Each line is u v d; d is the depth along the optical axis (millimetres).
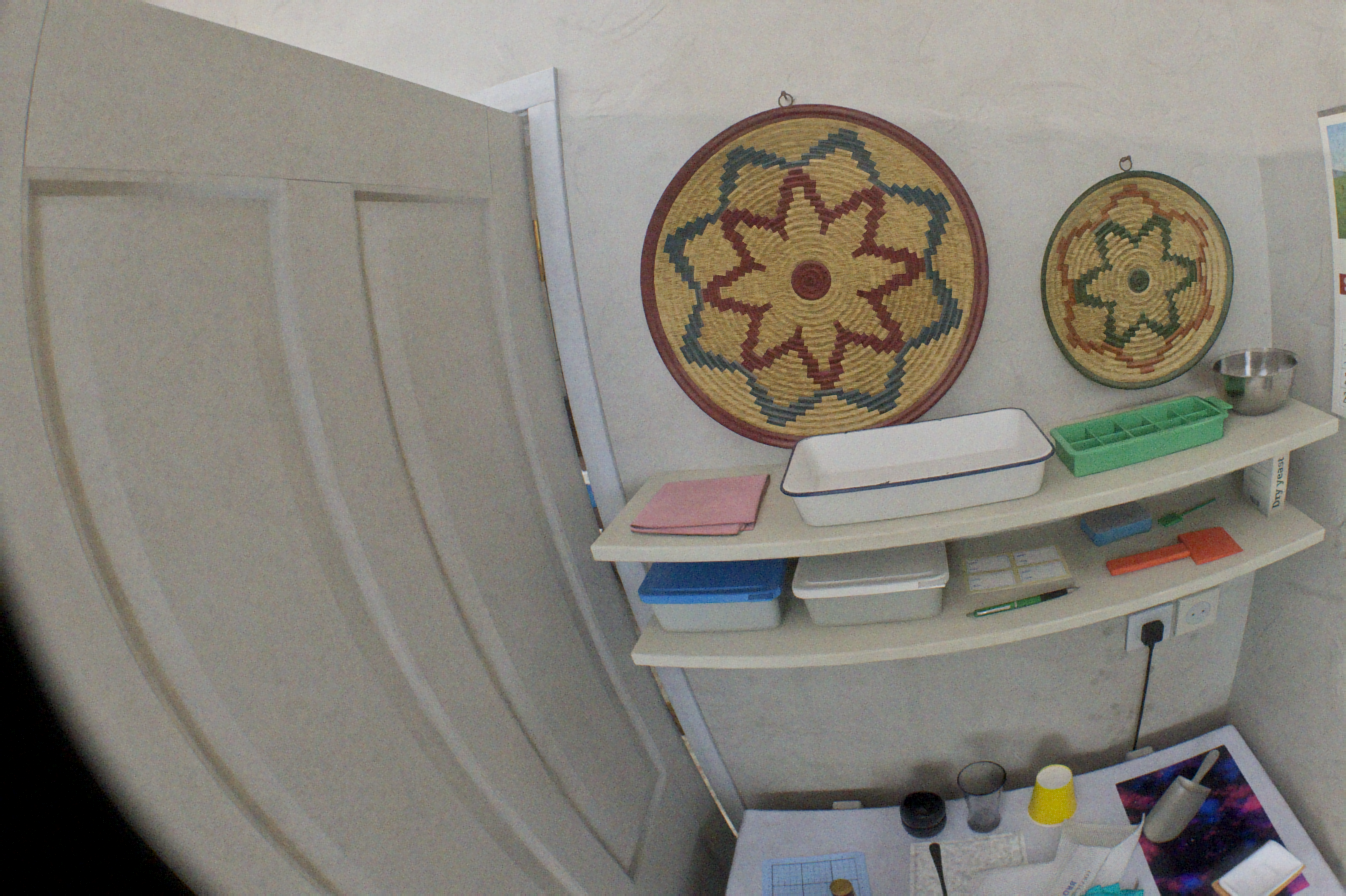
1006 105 780
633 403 809
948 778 850
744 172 782
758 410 791
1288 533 597
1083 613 581
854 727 841
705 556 578
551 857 365
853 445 754
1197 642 827
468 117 633
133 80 148
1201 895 392
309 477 313
